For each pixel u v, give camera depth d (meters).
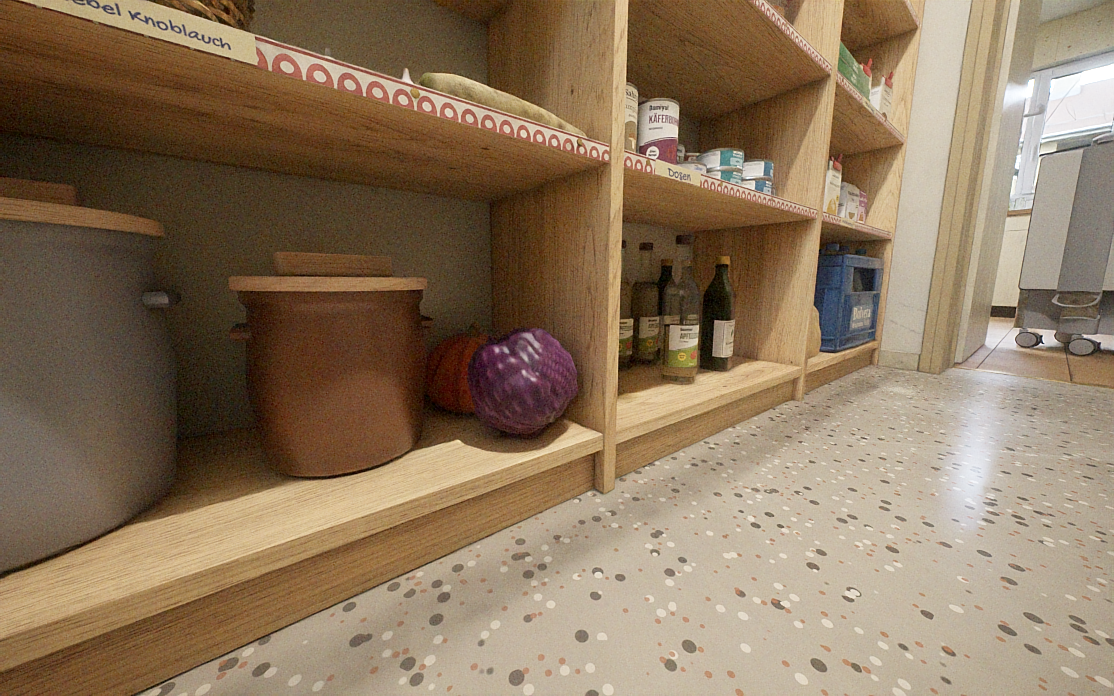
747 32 0.699
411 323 0.446
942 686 0.286
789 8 0.898
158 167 0.465
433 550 0.406
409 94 0.325
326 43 0.552
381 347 0.406
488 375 0.458
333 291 0.370
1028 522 0.482
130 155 0.450
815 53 0.785
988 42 1.105
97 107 0.328
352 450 0.402
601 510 0.500
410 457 0.453
